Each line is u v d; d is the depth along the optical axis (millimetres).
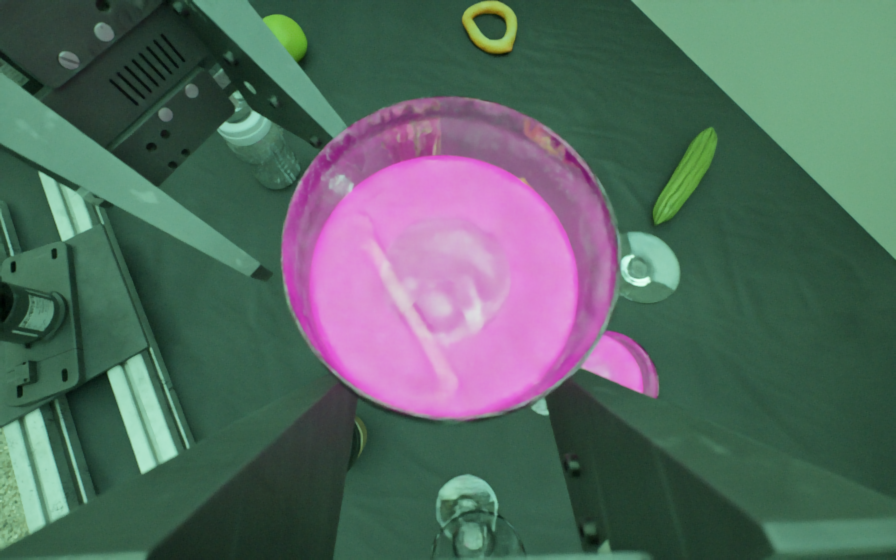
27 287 467
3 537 1091
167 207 135
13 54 120
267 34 146
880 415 477
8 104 115
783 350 500
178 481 58
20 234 549
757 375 491
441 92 623
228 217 557
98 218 539
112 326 463
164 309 517
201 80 168
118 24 136
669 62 641
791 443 467
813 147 555
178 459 66
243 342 504
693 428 69
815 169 567
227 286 526
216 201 565
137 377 451
